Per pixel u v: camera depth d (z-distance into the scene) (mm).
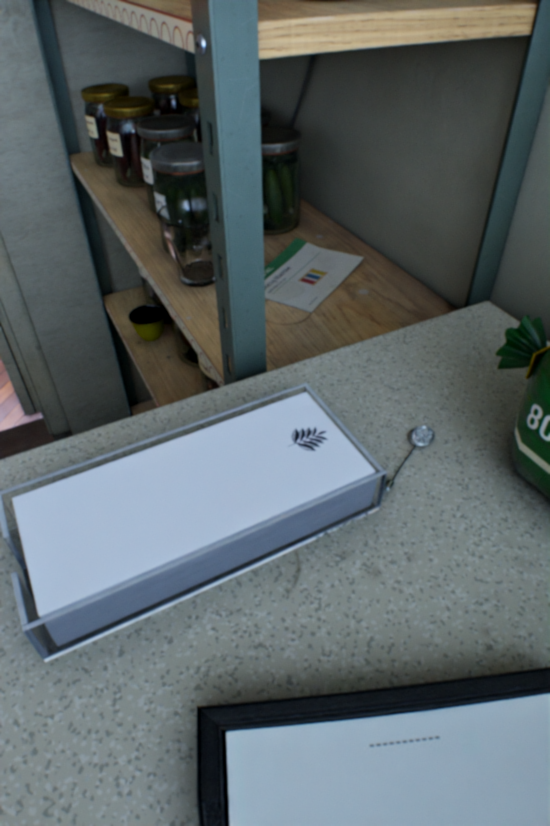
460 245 631
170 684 296
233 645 312
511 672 268
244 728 253
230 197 397
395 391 471
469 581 339
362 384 479
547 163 495
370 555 354
